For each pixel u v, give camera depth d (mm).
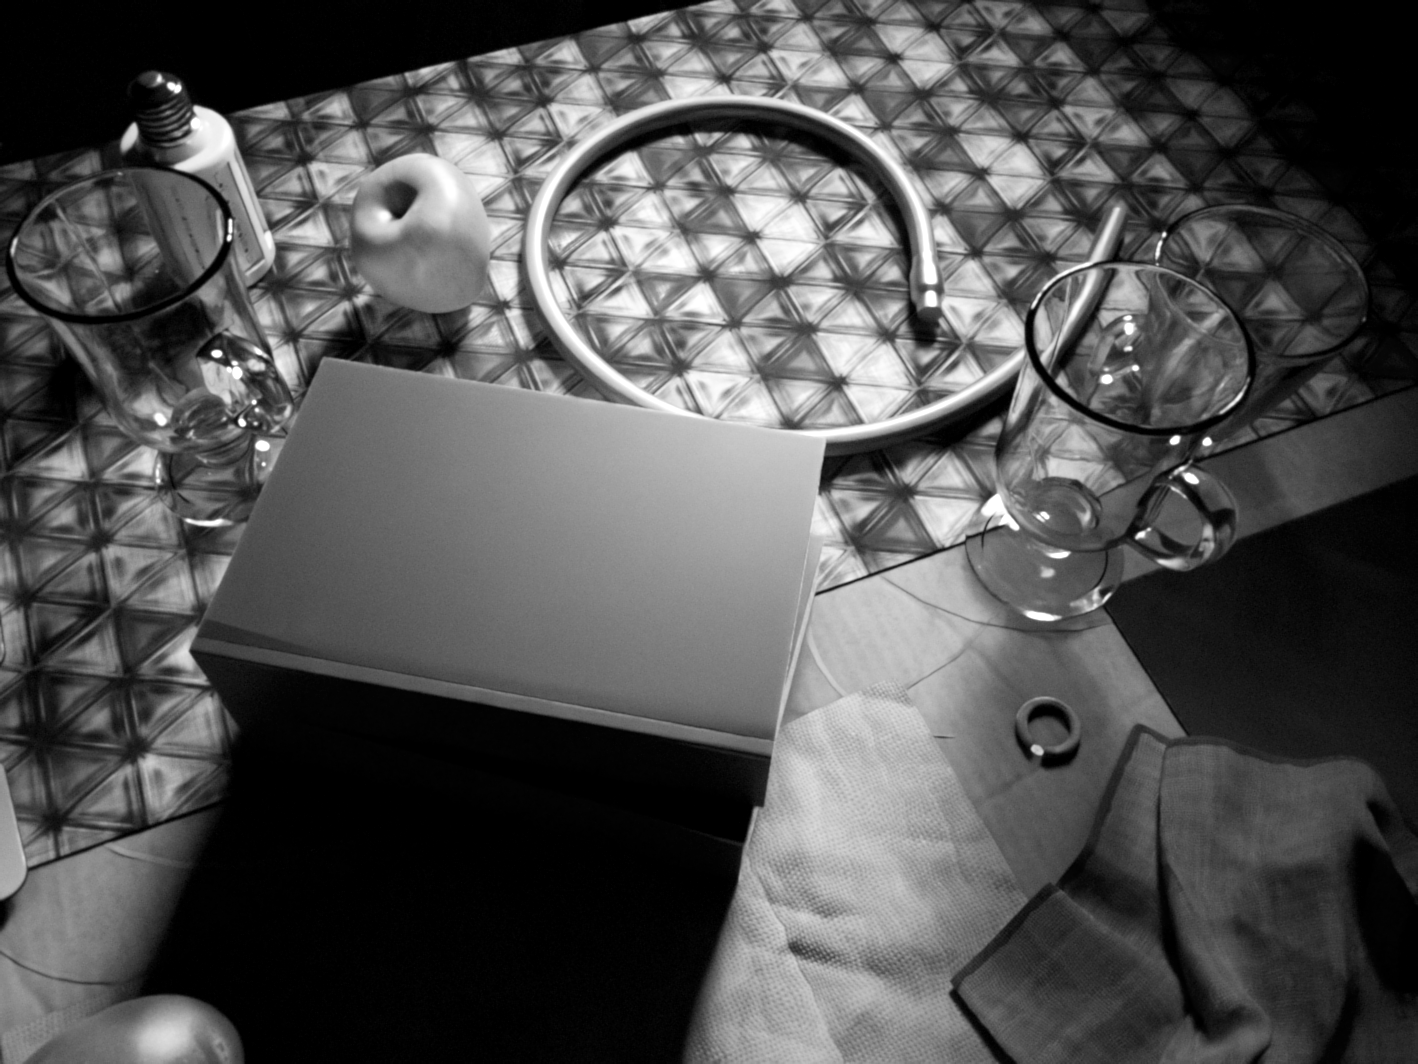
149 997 408
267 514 452
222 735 502
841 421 593
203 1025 402
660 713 412
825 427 591
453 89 718
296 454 466
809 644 530
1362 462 587
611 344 616
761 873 476
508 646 425
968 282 643
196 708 508
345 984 452
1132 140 704
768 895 471
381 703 428
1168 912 468
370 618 430
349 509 454
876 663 526
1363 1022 448
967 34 753
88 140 1819
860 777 498
